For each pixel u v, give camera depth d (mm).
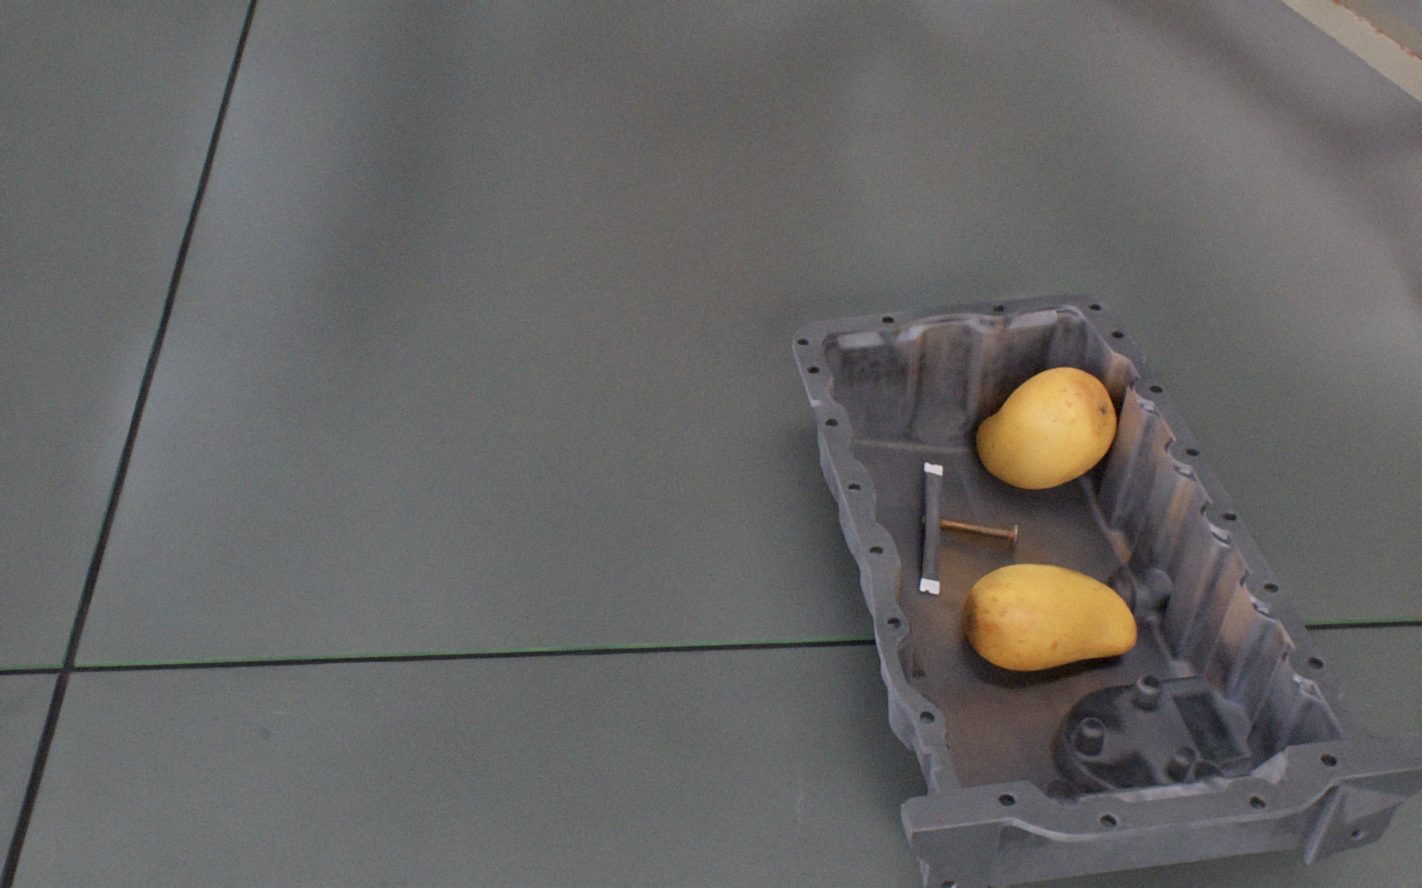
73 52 1719
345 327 1356
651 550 1154
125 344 1356
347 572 1154
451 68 1653
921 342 1145
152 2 1791
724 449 1225
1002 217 1418
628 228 1436
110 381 1322
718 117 1559
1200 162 1462
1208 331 1293
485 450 1238
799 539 1154
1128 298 1328
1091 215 1413
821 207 1443
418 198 1488
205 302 1392
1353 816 873
